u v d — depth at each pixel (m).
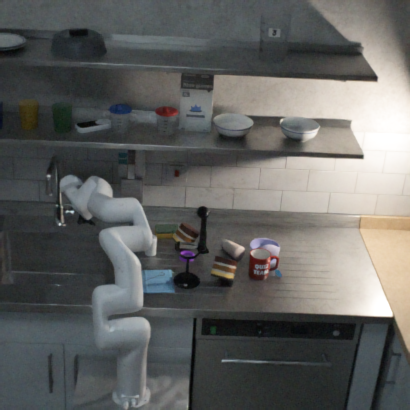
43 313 2.650
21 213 3.121
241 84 2.897
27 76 2.865
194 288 2.730
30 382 2.797
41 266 3.099
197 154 3.028
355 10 2.771
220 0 2.744
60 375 2.784
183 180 3.070
